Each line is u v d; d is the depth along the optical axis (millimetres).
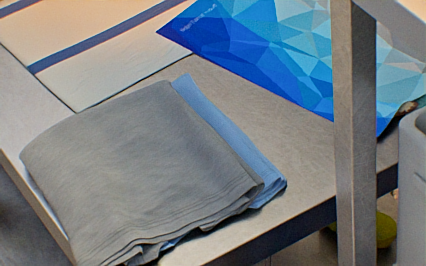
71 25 1453
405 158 939
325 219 1224
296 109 1308
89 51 1412
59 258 2068
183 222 1184
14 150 1302
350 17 847
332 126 1283
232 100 1329
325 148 1259
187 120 1264
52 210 1230
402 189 967
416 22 769
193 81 1321
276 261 2018
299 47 1383
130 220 1180
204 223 1184
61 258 2068
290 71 1354
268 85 1341
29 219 2144
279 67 1361
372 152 951
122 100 1294
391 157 1240
